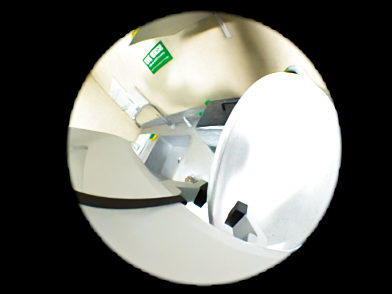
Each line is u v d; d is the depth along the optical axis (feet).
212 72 1.123
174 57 0.972
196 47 0.776
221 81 1.224
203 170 1.465
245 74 0.967
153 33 0.289
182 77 1.337
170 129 2.656
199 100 1.750
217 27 0.423
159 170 2.876
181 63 1.073
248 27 0.297
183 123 2.492
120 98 2.276
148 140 3.067
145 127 4.023
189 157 1.738
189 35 0.590
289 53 0.331
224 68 1.002
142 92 1.898
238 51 0.688
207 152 1.619
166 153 3.096
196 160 1.631
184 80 1.391
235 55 0.759
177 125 2.587
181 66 1.127
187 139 2.335
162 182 0.167
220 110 1.006
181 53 0.896
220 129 0.893
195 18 0.257
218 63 0.955
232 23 0.312
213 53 0.824
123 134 3.376
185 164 1.691
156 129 3.213
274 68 0.665
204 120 1.028
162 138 2.871
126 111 3.184
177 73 1.272
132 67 1.132
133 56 0.859
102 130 2.369
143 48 0.735
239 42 0.559
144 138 3.144
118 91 1.912
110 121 2.668
